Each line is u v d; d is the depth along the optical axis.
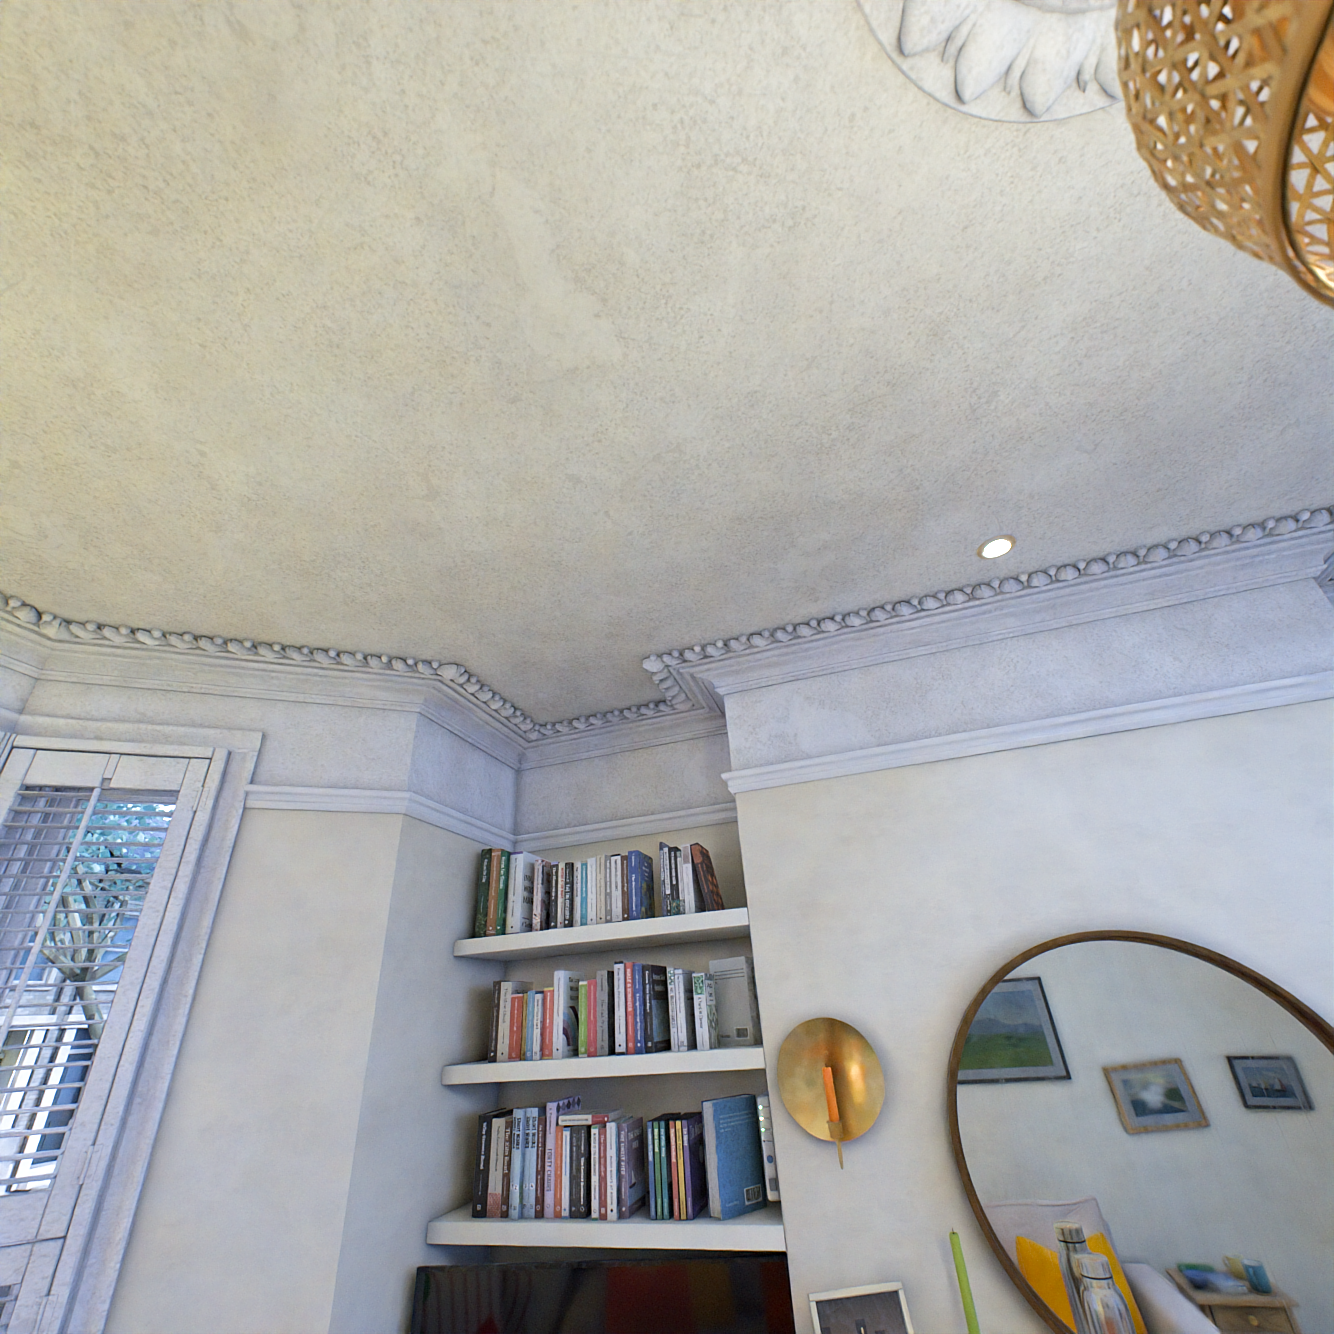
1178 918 1.386
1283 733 1.477
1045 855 1.517
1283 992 1.243
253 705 1.791
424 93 0.725
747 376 1.076
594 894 1.862
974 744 1.667
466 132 0.759
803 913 1.626
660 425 1.153
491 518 1.335
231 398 1.049
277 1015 1.488
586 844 2.225
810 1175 1.387
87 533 1.298
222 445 1.130
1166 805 1.486
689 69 0.722
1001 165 0.825
